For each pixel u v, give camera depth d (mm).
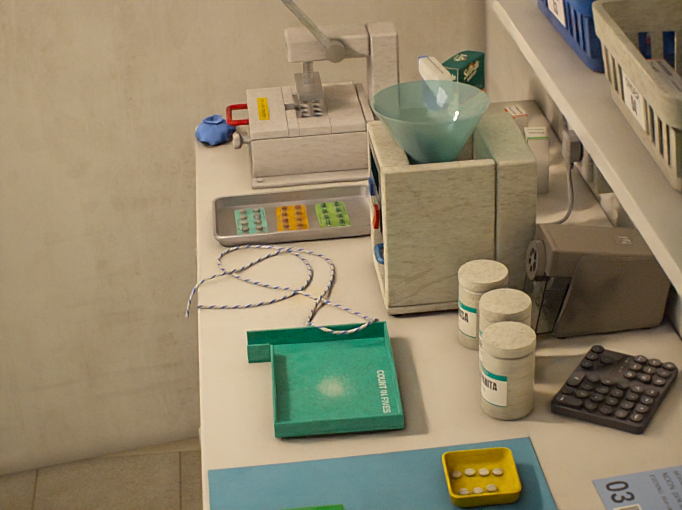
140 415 3071
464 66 2157
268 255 1984
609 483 1476
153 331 2988
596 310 1734
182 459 3064
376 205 1782
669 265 978
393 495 1478
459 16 2887
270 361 1735
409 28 2864
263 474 1522
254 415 1630
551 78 1303
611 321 1745
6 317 2863
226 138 2363
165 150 2814
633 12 1231
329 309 1846
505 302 1643
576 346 1733
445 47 2909
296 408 1622
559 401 1593
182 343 3024
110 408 3039
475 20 2903
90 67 2686
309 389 1657
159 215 2873
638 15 1232
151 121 2776
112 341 2967
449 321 1804
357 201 2132
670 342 1729
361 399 1633
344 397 1639
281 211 2108
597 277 1713
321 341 1767
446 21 2883
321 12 2788
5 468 3022
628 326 1752
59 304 2889
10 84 2648
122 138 2772
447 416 1610
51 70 2663
